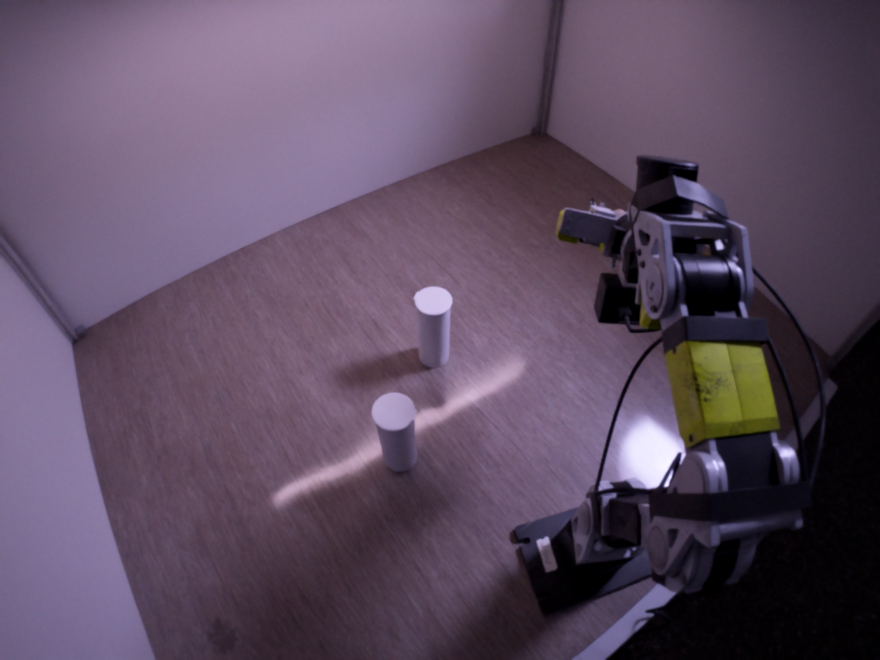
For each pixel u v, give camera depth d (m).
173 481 0.673
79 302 0.807
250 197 0.923
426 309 0.711
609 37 0.947
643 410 0.763
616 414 0.499
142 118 0.678
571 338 0.852
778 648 1.210
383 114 0.977
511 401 0.775
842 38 0.573
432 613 0.575
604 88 1.040
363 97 0.921
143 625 0.531
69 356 0.786
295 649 0.536
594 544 0.524
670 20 0.800
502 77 1.085
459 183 1.124
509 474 0.699
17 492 0.425
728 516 0.267
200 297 0.905
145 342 0.836
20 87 0.530
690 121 0.893
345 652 0.538
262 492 0.673
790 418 0.743
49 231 0.683
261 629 0.549
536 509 0.666
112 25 0.551
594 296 0.913
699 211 0.986
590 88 1.075
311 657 0.531
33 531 0.419
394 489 0.684
